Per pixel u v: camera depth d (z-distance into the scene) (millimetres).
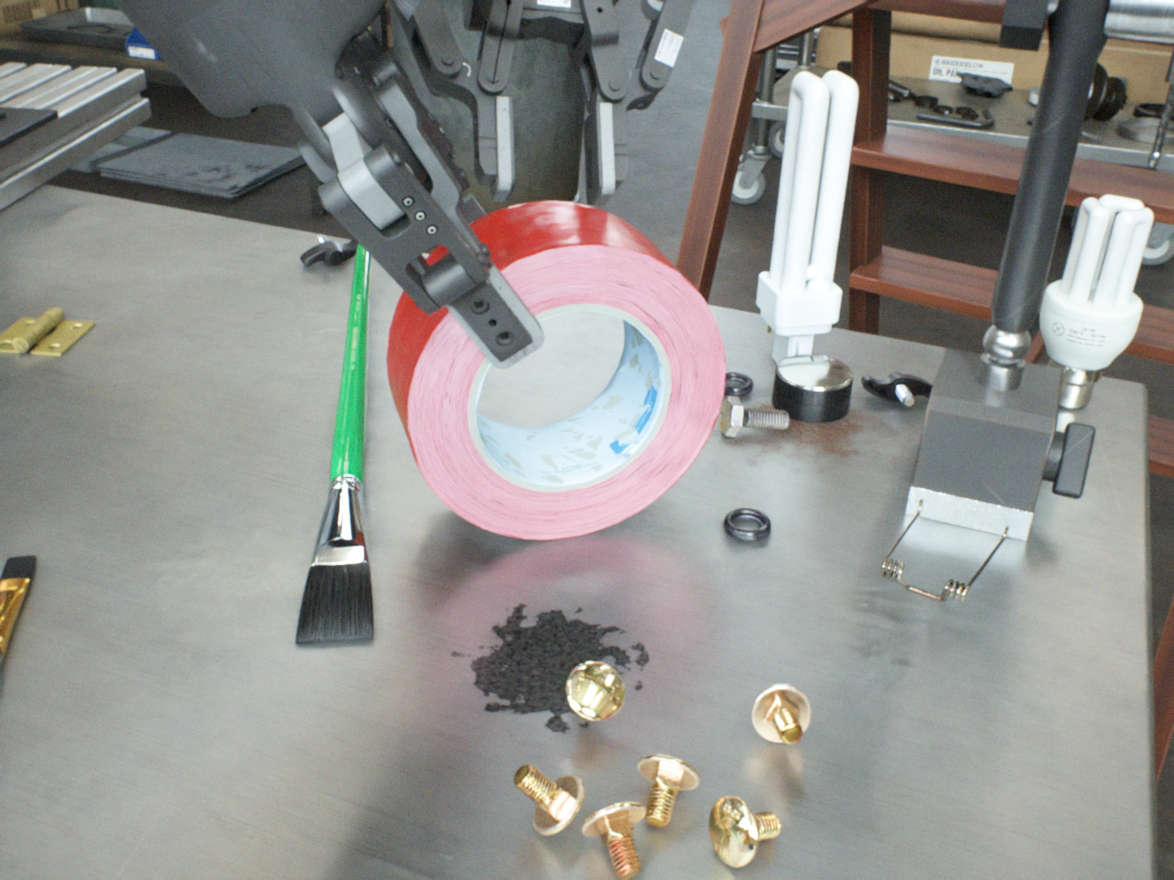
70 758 372
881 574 449
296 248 752
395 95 376
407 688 404
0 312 658
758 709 383
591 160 484
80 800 358
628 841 338
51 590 445
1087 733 393
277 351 624
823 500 512
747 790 368
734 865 339
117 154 3608
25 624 428
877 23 1504
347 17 348
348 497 482
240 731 384
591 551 476
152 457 529
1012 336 474
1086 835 356
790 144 566
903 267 1839
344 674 409
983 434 474
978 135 3088
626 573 463
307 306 675
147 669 409
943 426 479
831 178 562
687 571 466
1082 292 557
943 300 1749
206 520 488
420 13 462
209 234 770
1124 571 473
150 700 396
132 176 3480
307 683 405
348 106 355
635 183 3583
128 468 521
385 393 587
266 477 517
